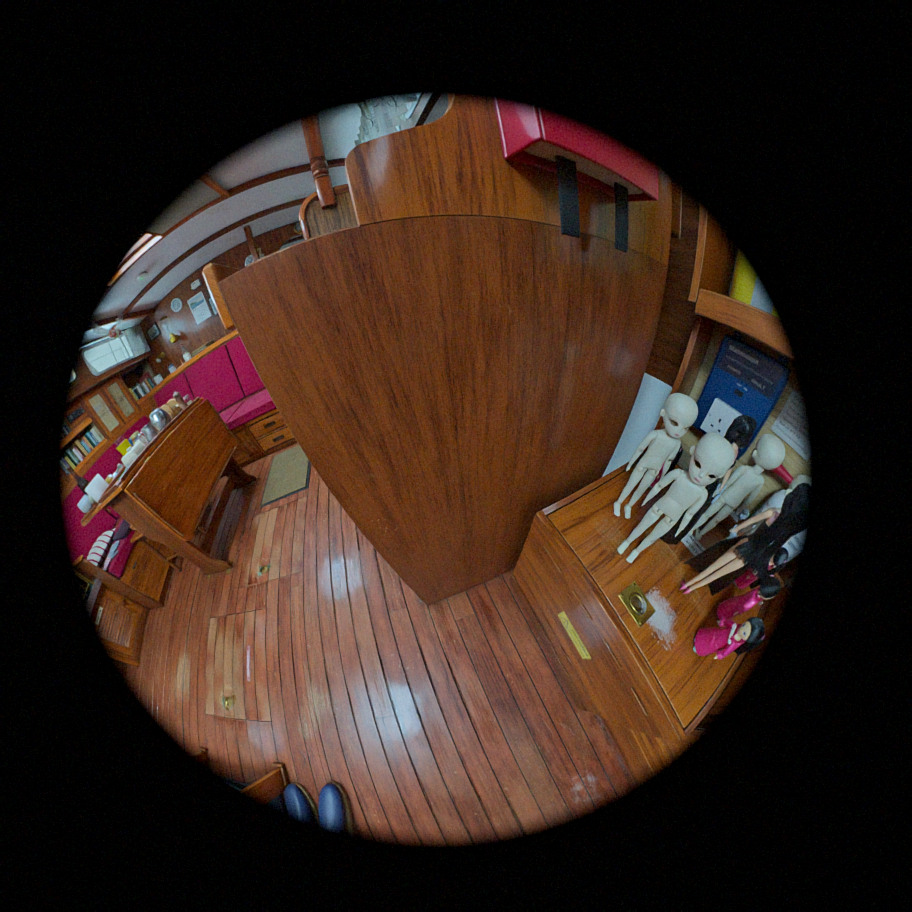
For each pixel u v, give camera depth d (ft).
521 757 1.052
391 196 0.316
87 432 1.777
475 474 1.099
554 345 0.755
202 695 1.341
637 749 0.585
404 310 0.540
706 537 0.924
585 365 0.867
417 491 1.039
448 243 0.439
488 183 0.325
